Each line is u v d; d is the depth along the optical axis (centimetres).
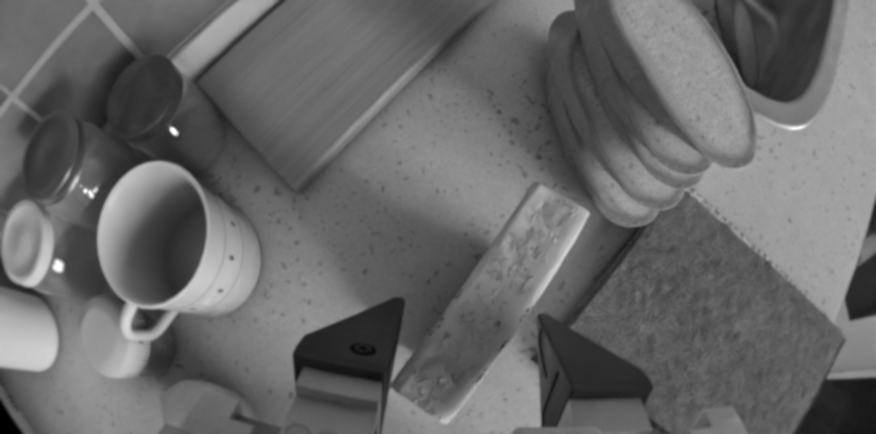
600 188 29.1
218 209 26.1
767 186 33.0
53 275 29.1
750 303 27.8
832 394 90.1
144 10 30.1
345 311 29.6
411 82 37.2
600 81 24.7
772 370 25.3
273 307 29.5
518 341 28.7
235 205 32.8
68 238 30.8
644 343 27.2
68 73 26.5
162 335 26.4
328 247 31.5
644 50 21.5
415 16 38.3
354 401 10.6
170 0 31.8
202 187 26.0
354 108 34.7
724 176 33.5
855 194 32.2
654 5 22.9
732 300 28.0
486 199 33.1
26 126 24.6
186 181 27.1
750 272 28.8
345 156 34.5
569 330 15.7
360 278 30.6
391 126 35.6
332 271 30.8
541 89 36.9
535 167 34.1
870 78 37.9
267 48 37.2
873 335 58.6
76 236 30.9
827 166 33.6
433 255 31.4
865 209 31.5
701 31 22.5
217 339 28.2
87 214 31.9
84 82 28.3
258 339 28.5
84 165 31.3
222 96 35.3
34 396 23.5
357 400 10.5
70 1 23.6
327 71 36.1
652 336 27.3
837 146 34.4
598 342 27.4
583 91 27.5
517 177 33.8
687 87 20.7
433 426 26.2
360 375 11.3
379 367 11.4
